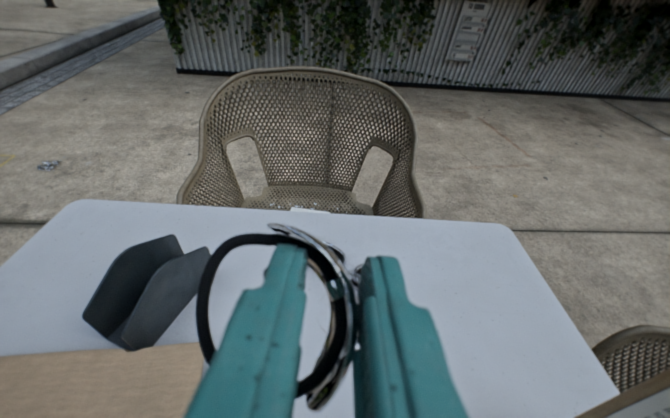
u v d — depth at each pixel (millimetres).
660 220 1771
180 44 2746
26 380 255
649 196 1971
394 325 65
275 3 2575
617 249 1537
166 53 3483
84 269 356
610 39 3159
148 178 1644
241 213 456
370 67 3123
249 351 55
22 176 1563
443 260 418
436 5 2793
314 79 841
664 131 2953
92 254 374
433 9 2714
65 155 1741
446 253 429
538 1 2835
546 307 373
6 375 257
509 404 284
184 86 2738
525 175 2039
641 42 3108
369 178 1840
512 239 465
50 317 309
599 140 2629
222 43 2834
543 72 3341
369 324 67
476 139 2417
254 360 53
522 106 3155
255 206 893
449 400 51
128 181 1609
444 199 1740
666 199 1961
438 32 2943
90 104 2282
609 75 3445
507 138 2486
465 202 1736
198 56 2912
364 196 1693
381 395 52
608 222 1710
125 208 442
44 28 3852
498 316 357
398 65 3136
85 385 253
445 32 2967
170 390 256
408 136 810
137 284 313
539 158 2255
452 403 51
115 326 301
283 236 105
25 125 1960
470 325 344
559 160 2259
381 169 1933
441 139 2358
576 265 1423
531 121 2839
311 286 366
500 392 292
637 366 508
